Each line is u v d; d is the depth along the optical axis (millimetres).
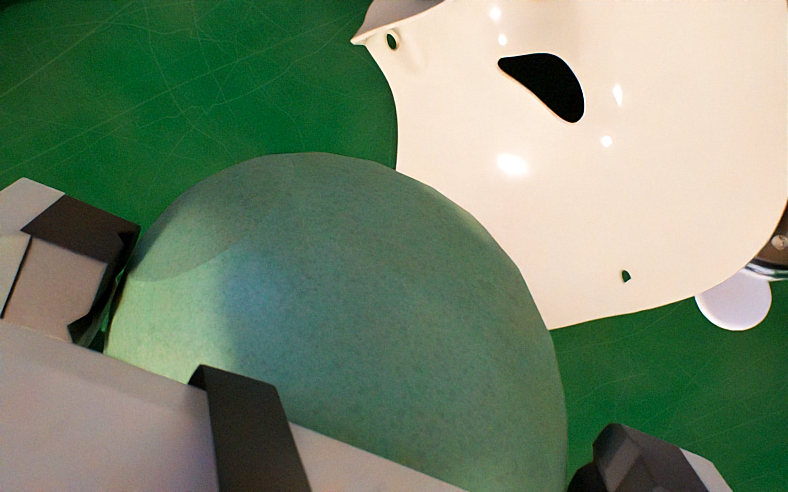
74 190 339
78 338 96
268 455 52
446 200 106
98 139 331
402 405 86
